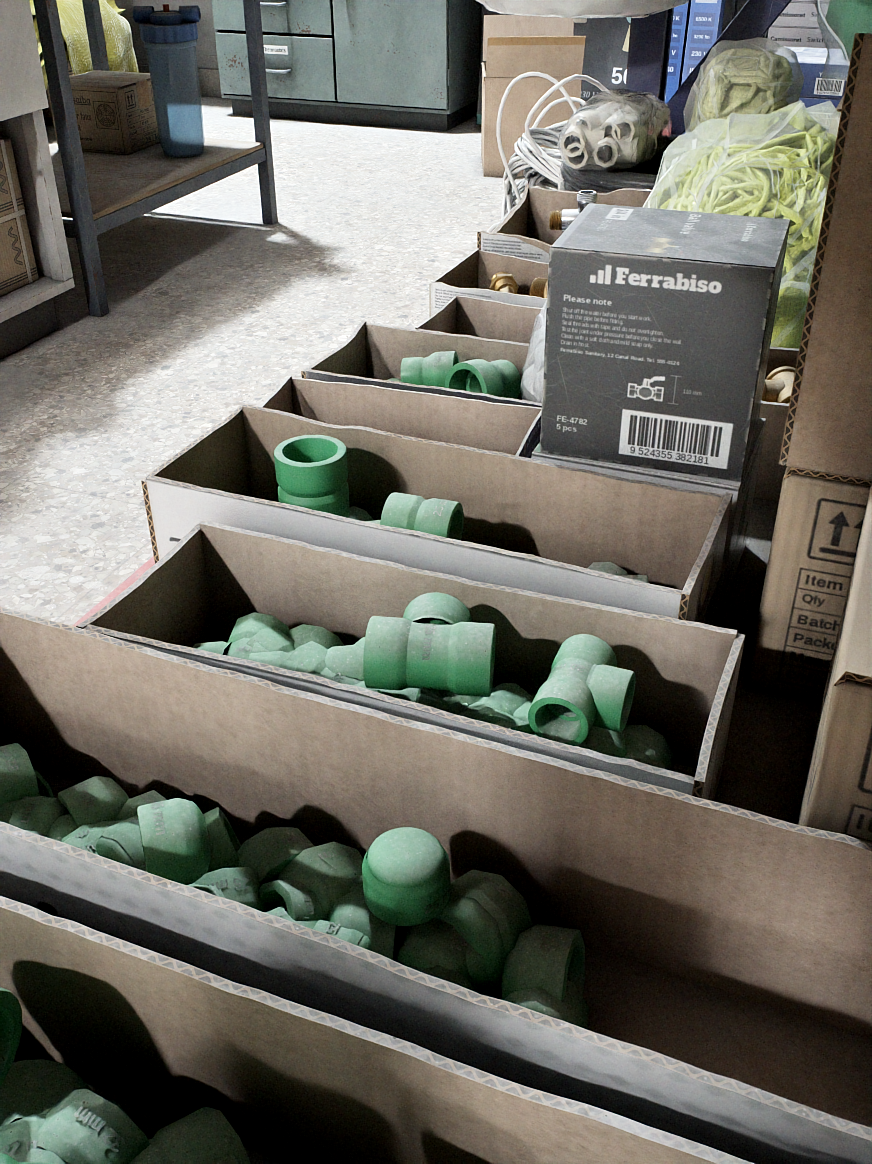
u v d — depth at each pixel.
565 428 0.673
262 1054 0.377
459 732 0.490
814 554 0.589
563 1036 0.347
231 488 0.747
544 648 0.582
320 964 0.379
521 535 0.701
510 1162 0.355
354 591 0.609
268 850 0.484
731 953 0.460
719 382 0.626
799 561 0.594
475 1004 0.356
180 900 0.393
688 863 0.443
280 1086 0.384
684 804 0.427
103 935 0.382
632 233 0.638
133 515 1.669
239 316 2.366
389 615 0.609
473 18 3.817
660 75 1.651
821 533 0.581
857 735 0.409
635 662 0.565
